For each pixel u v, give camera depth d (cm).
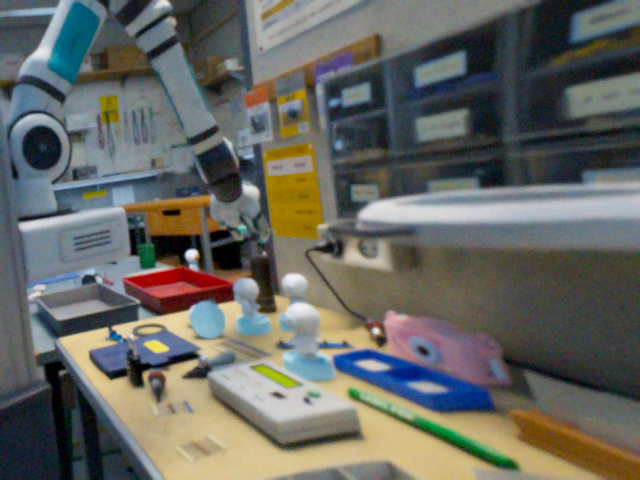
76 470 200.9
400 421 65.8
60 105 72.9
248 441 62.6
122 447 68.5
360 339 91.8
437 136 68.3
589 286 75.4
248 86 126.2
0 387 56.1
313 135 107.4
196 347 92.4
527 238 34.4
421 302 91.0
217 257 493.9
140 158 484.1
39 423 57.0
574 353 78.2
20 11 356.7
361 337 92.7
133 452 63.7
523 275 79.3
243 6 124.6
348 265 103.4
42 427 57.2
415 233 37.6
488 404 69.8
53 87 71.8
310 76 104.7
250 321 101.1
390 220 39.0
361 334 94.1
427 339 78.6
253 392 68.0
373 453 59.5
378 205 43.3
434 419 66.7
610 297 74.6
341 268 105.3
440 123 67.9
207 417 69.5
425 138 69.5
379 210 40.8
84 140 470.5
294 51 109.9
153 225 299.9
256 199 94.5
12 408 54.9
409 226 37.2
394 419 66.2
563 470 61.0
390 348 84.5
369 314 100.8
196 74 457.9
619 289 74.0
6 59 427.9
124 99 480.7
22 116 70.0
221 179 88.1
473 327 85.4
